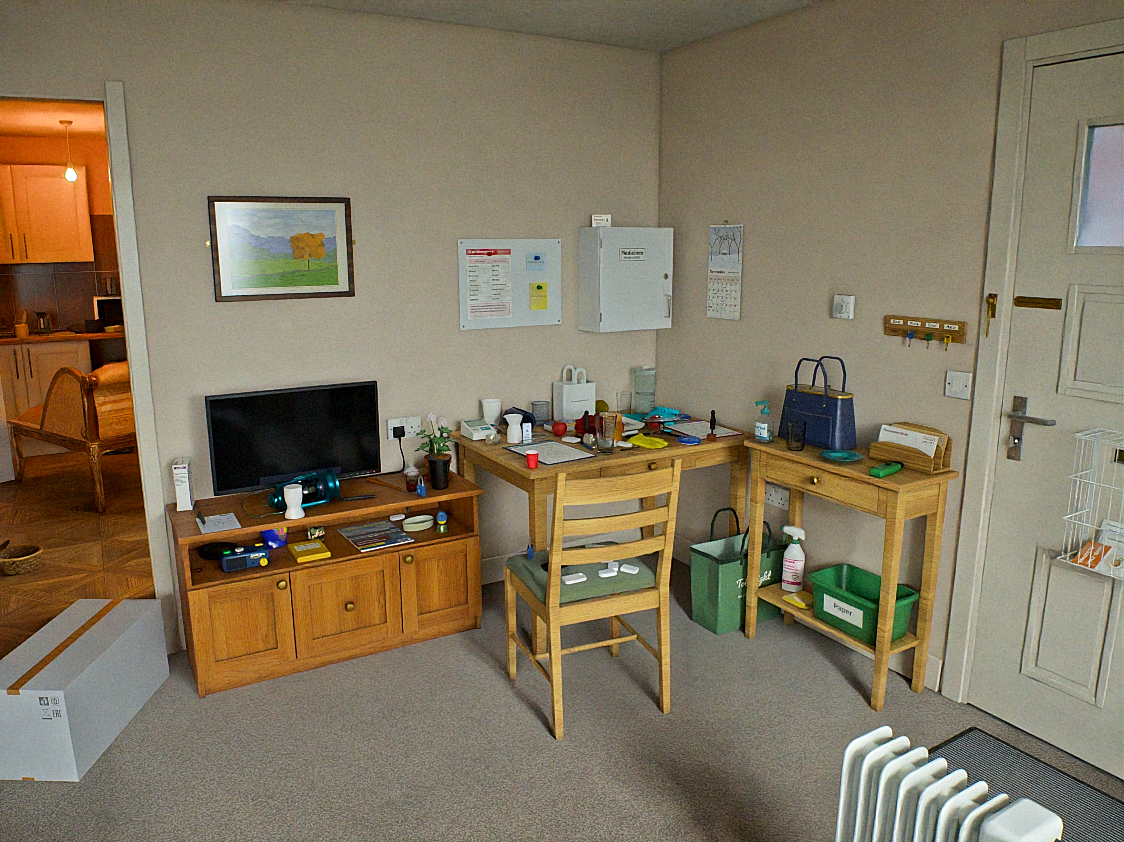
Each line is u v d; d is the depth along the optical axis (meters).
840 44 2.867
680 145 3.685
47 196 5.978
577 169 3.622
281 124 2.968
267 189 2.985
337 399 3.034
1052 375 2.353
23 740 2.292
